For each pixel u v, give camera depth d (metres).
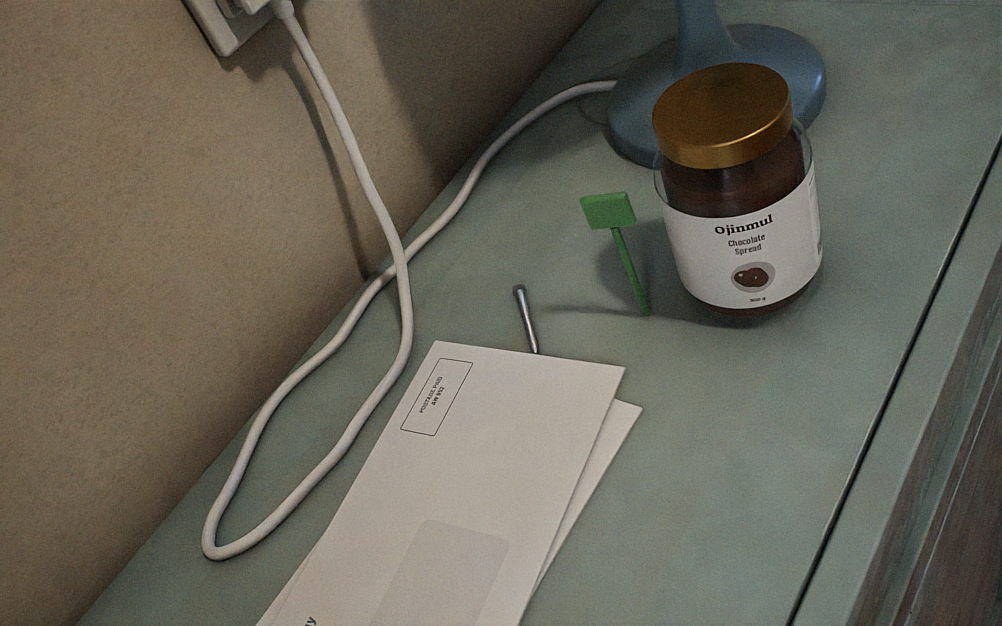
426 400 0.463
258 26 0.454
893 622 0.417
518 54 0.637
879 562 0.358
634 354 0.446
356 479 0.443
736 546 0.363
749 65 0.391
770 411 0.400
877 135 0.495
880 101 0.512
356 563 0.410
